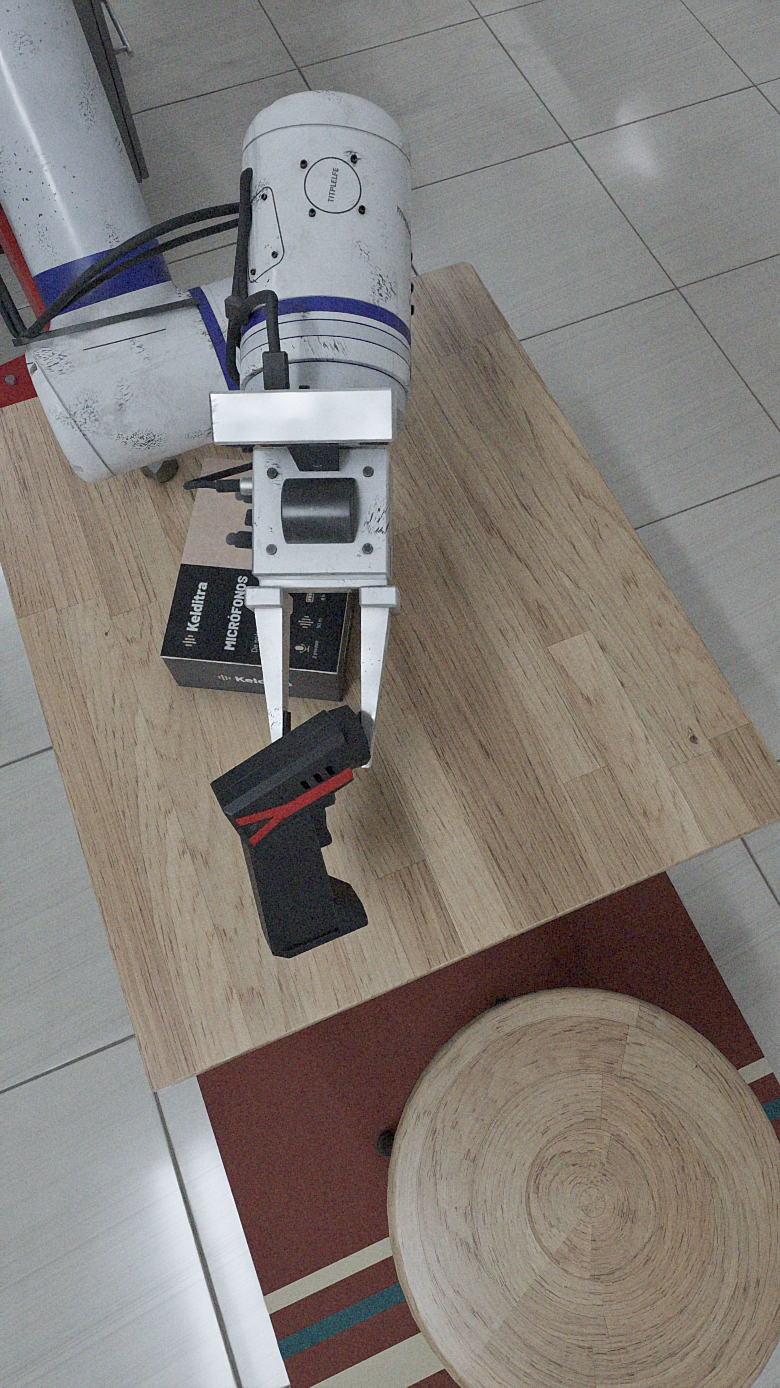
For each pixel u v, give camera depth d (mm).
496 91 1914
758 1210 671
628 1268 657
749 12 2008
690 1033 719
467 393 843
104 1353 1061
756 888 1262
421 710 721
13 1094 1169
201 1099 1165
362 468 484
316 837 487
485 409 836
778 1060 1176
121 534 787
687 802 689
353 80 1932
